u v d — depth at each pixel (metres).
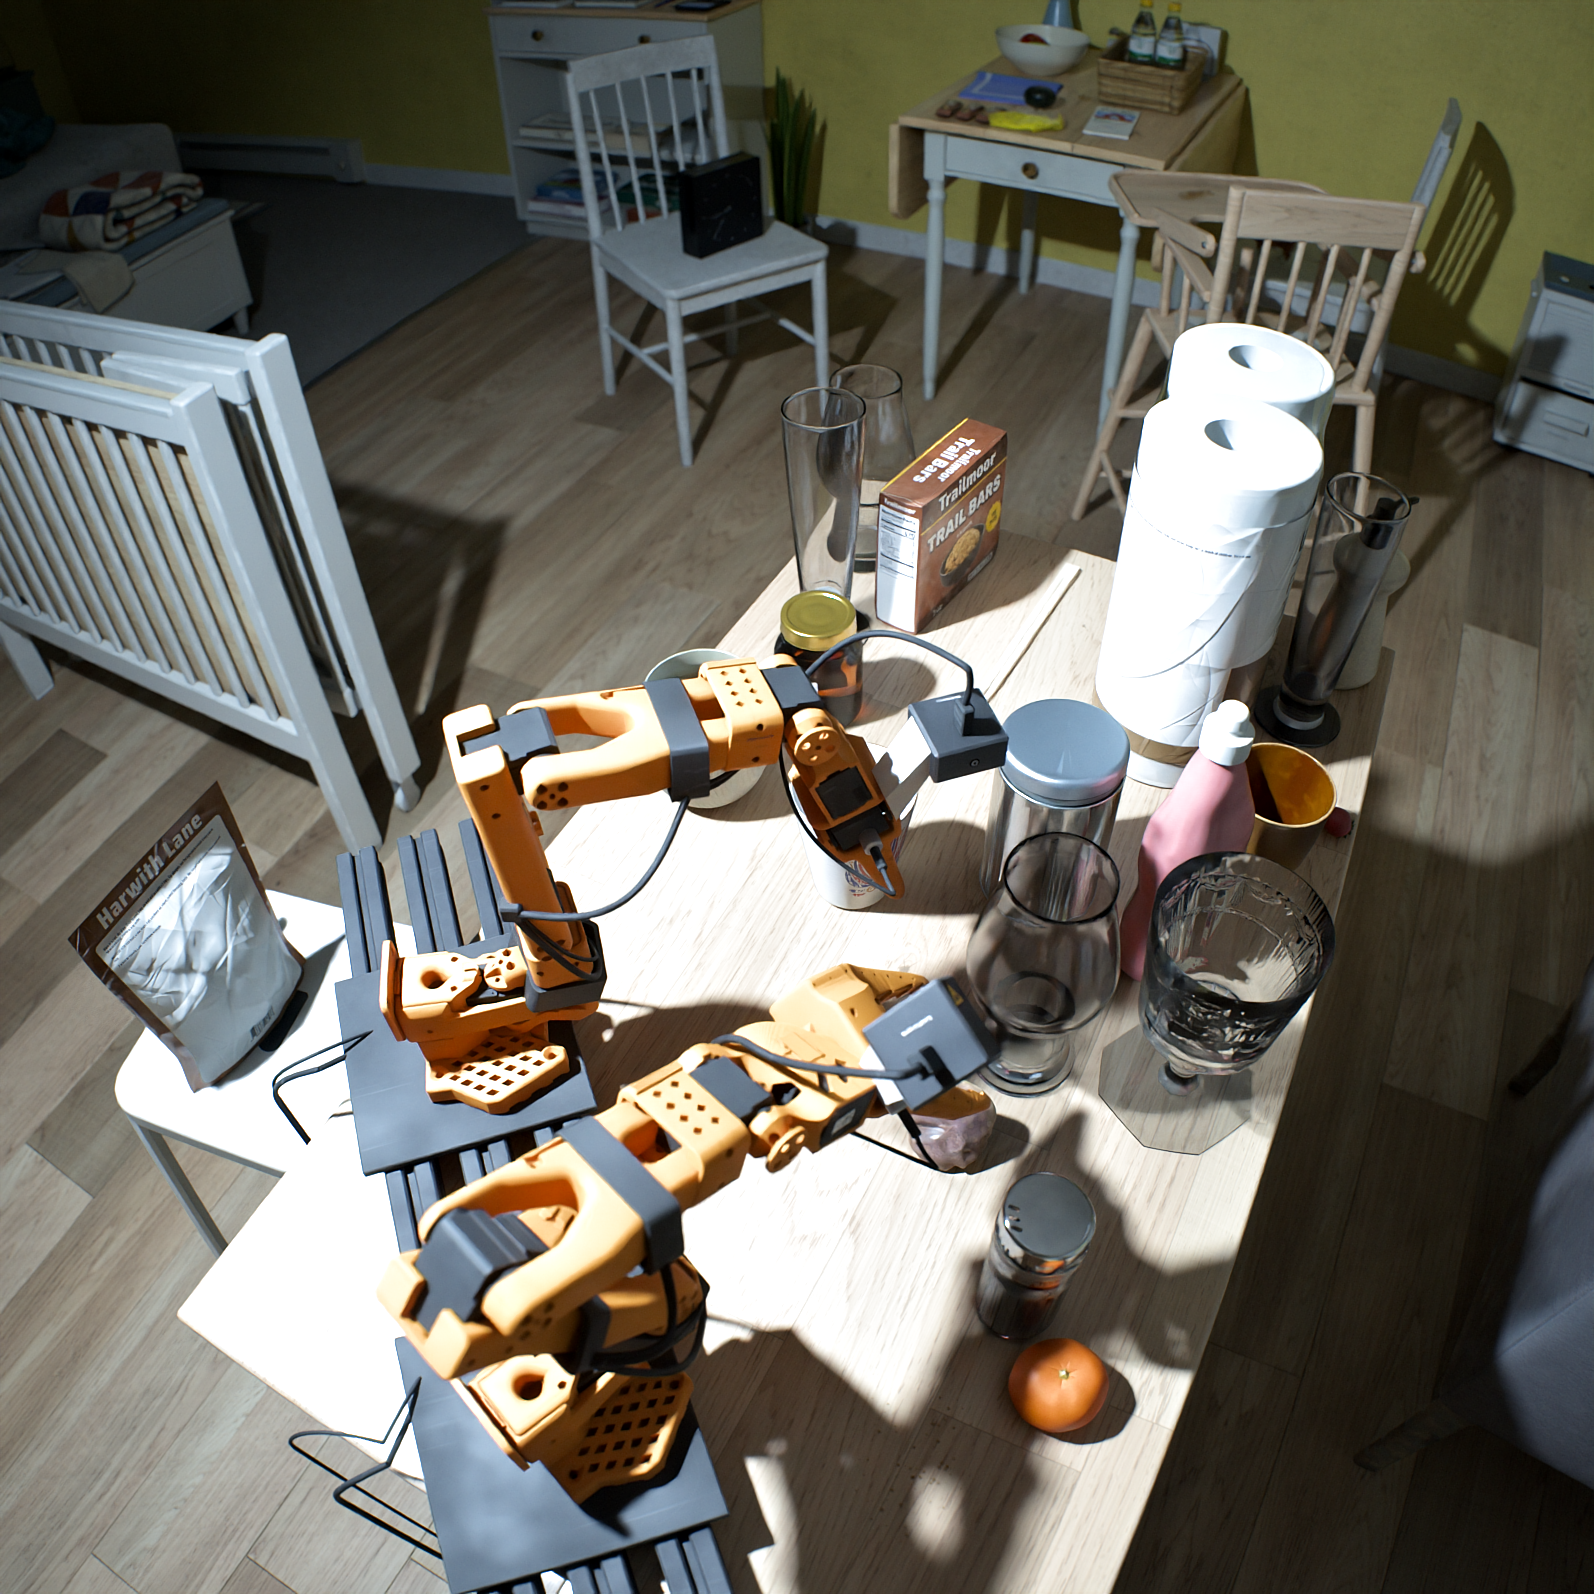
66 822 2.134
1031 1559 0.567
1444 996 1.804
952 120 2.458
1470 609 2.459
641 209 2.773
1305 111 2.824
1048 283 3.540
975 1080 0.767
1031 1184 0.577
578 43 3.306
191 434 1.415
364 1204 0.714
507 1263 0.424
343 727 2.283
